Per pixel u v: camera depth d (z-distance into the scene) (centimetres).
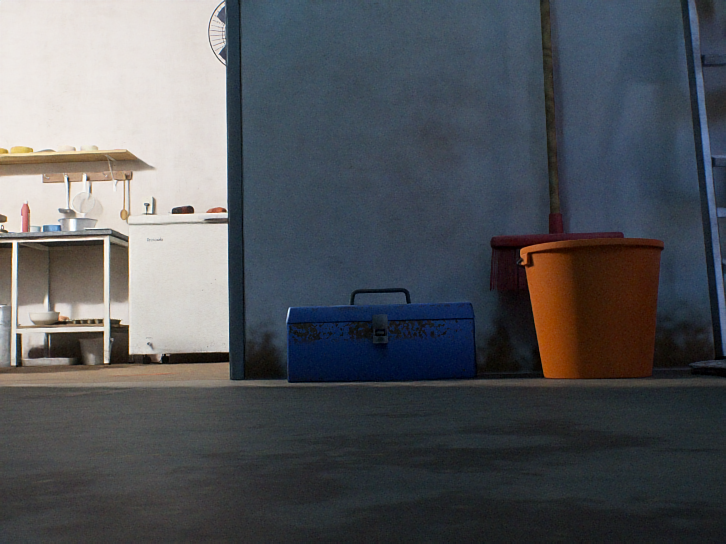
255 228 204.1
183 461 54.9
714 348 196.7
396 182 203.5
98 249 586.3
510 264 193.9
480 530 32.4
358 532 32.6
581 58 204.1
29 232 534.3
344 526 33.7
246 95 207.1
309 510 37.3
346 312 179.5
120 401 125.0
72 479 48.2
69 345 587.5
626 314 157.5
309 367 178.6
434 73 205.5
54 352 587.6
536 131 203.1
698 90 185.3
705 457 50.5
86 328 530.2
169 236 520.8
